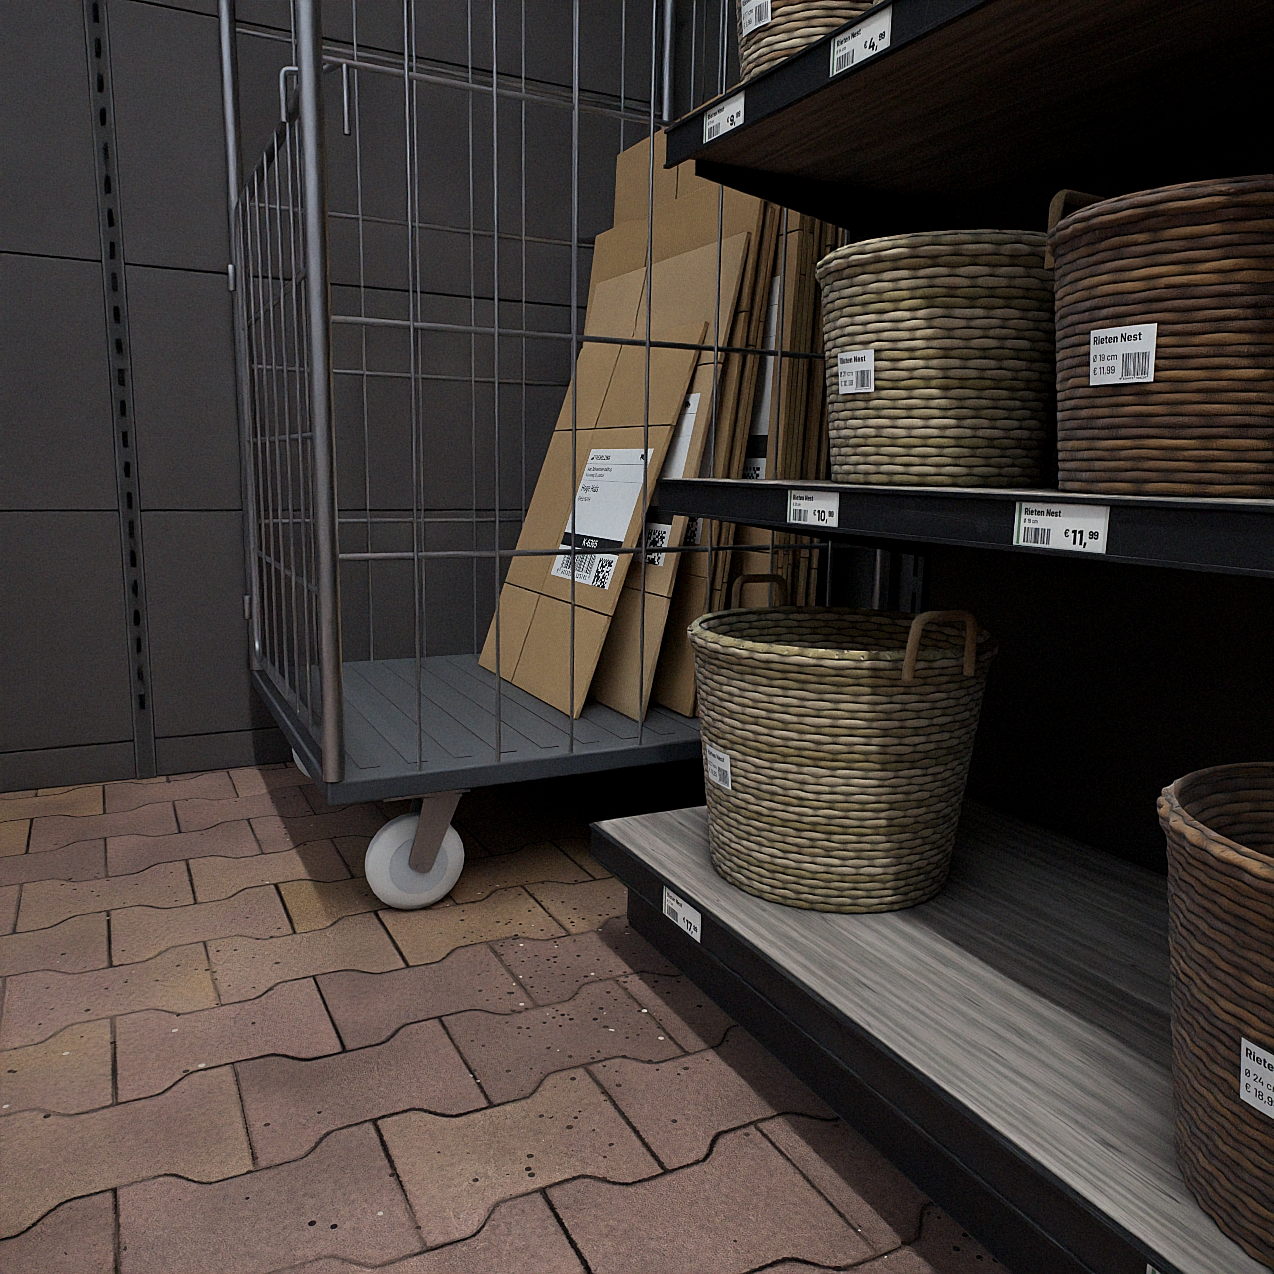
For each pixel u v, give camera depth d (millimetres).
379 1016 1061
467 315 1953
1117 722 1137
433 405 1951
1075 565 1174
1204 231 624
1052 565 1203
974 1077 716
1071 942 924
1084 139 1042
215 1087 938
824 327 971
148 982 1122
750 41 1018
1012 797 1278
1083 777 1181
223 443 1798
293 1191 808
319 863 1458
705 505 1084
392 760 1267
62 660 1739
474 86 1134
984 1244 745
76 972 1142
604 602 1500
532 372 2028
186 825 1598
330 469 1122
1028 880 1061
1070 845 1163
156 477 1760
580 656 1518
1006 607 1268
